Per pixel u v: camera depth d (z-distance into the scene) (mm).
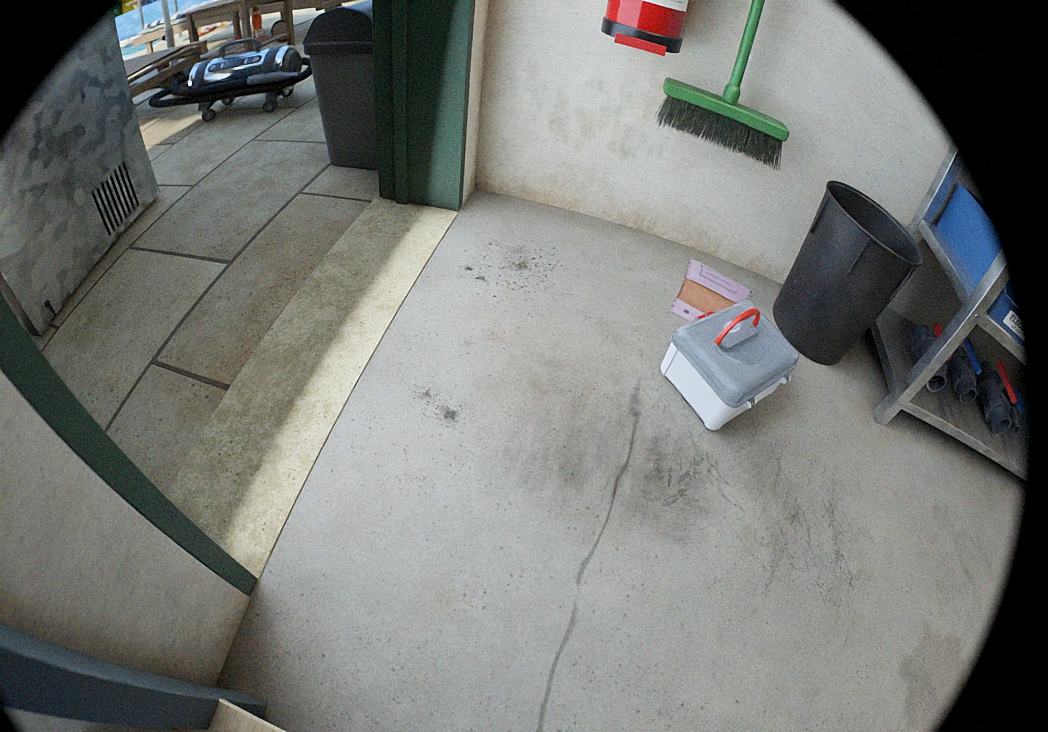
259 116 1484
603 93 865
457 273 984
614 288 995
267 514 681
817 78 627
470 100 893
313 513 692
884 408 830
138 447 724
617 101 871
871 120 630
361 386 818
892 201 748
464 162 1015
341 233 1048
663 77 785
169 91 1401
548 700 569
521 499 726
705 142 874
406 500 714
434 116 906
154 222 1095
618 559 682
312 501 702
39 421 228
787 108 720
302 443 749
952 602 617
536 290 971
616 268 1033
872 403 891
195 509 672
